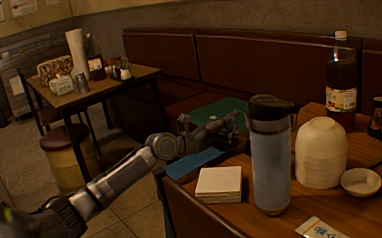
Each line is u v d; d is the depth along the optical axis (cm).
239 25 187.7
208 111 193.1
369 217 57.1
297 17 152.8
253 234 60.5
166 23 248.8
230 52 189.8
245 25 183.8
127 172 74.7
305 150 68.1
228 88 209.4
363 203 61.4
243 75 188.1
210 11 203.3
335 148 65.1
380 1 114.3
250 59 178.7
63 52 376.0
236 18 187.4
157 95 202.9
